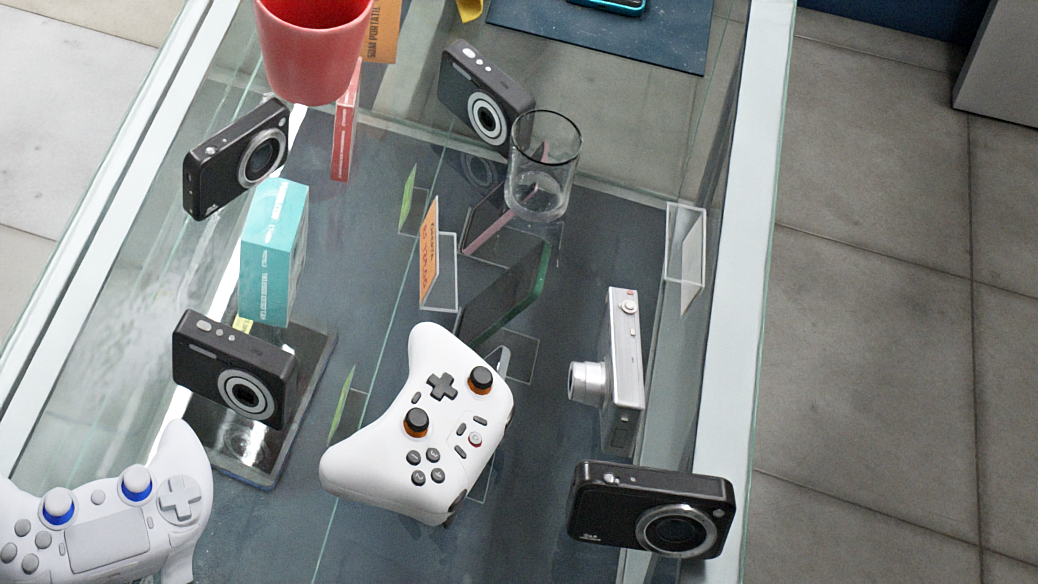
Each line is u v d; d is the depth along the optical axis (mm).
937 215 2581
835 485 2219
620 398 1078
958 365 2373
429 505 1037
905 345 2394
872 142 2692
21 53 2777
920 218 2575
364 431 1069
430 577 1539
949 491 2222
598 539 1055
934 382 2349
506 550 1562
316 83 1318
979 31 2676
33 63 2760
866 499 2206
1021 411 2321
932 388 2342
